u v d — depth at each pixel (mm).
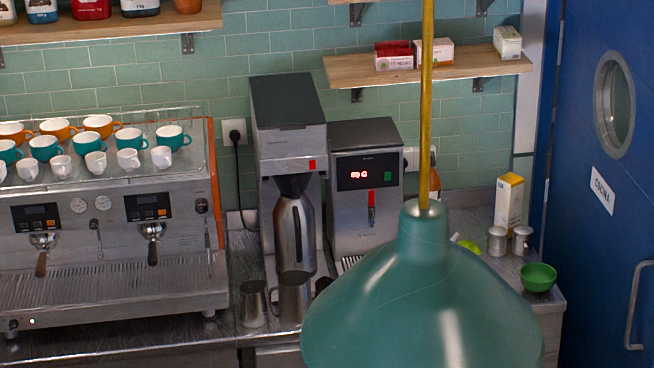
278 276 3144
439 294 1013
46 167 2883
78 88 3152
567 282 3424
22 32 2831
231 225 3465
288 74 3116
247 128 3308
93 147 2880
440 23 3218
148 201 2806
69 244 3003
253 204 3459
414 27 3212
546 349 3131
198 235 3052
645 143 2650
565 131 3319
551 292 3075
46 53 3079
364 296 1039
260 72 3214
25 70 3097
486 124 3432
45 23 2893
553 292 3075
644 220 2698
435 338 1000
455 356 998
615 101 5727
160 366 2945
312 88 3006
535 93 3398
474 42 3269
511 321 1047
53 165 2774
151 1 2895
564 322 3494
